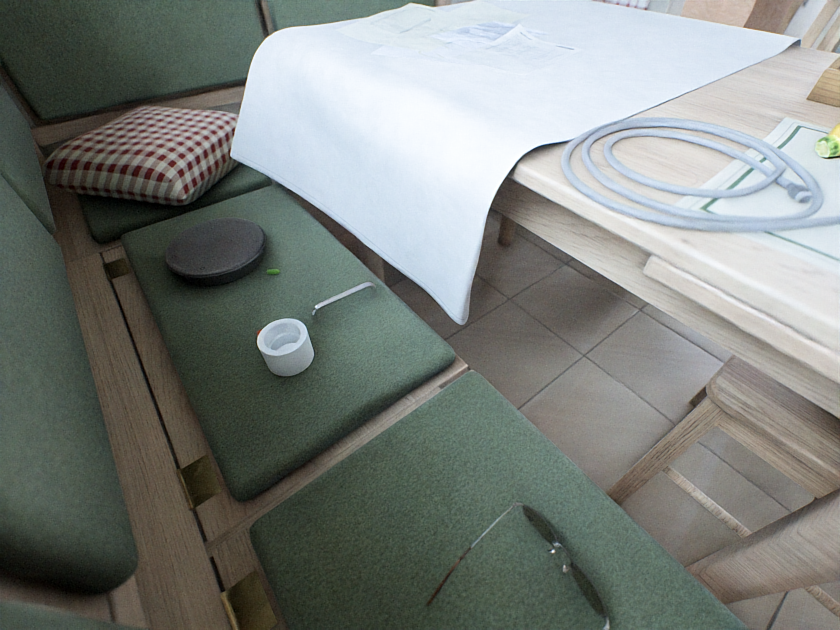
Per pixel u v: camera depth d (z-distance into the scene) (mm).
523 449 504
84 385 411
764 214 364
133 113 989
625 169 410
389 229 632
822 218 346
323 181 741
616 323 1276
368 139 583
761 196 385
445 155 480
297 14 1174
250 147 814
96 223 845
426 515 450
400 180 557
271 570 415
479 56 702
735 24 952
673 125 495
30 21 869
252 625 409
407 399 593
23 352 328
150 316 708
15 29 863
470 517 449
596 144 465
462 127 474
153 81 1057
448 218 501
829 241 336
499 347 1207
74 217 922
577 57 704
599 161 436
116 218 858
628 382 1121
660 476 940
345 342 623
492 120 476
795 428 536
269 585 434
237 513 484
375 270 1149
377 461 493
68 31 912
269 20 1172
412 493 467
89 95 995
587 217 392
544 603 395
